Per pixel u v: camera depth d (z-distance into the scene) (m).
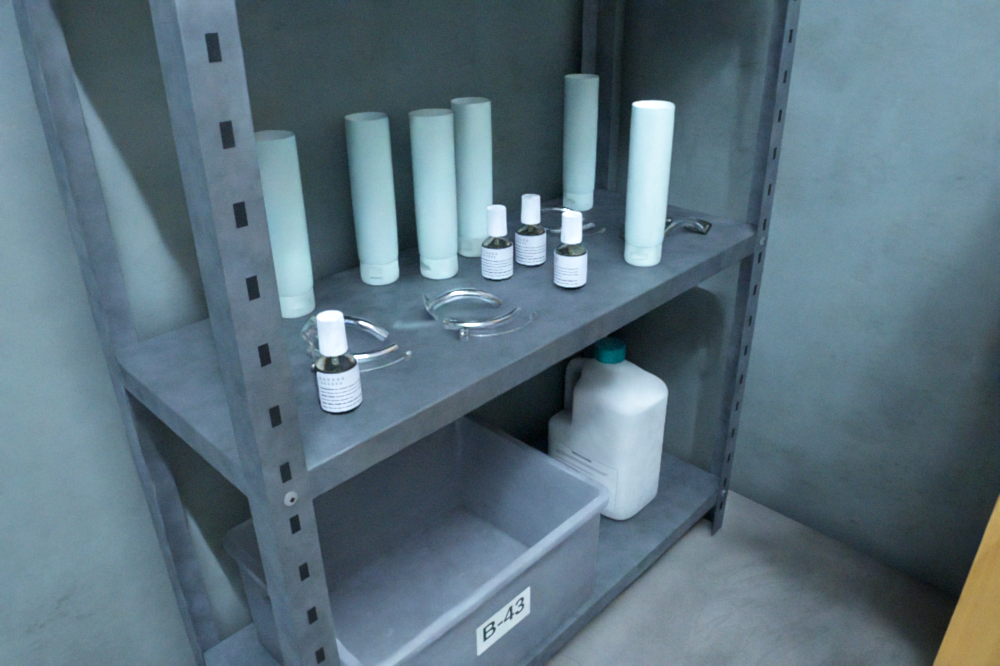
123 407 0.767
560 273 0.865
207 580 0.959
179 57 0.417
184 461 0.882
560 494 1.028
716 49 1.128
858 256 1.083
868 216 1.053
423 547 1.128
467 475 1.173
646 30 1.199
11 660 0.795
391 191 0.852
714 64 1.138
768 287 1.203
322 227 0.923
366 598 1.039
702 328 1.320
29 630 0.800
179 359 0.737
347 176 0.926
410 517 1.133
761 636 1.093
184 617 0.911
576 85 1.048
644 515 1.190
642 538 1.144
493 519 1.162
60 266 0.714
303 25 0.820
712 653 1.069
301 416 0.643
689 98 1.187
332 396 0.633
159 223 0.773
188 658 0.974
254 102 0.808
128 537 0.857
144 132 0.733
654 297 0.885
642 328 1.415
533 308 0.830
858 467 1.195
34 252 0.693
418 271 0.931
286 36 0.810
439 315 0.818
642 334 1.420
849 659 1.051
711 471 1.282
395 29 0.909
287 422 0.545
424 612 1.015
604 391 1.110
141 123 0.728
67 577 0.816
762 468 1.329
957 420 1.058
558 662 1.062
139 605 0.895
